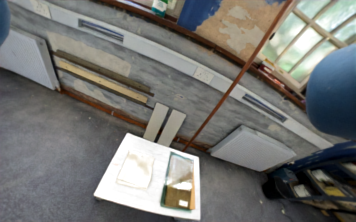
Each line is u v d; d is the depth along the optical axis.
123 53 0.843
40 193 0.613
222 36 0.656
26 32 0.790
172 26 0.638
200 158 1.403
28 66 0.957
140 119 1.321
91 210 0.672
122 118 1.332
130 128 1.331
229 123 1.112
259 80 0.780
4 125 0.775
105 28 0.724
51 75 1.028
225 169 1.417
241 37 0.634
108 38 0.741
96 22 0.676
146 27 0.699
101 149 1.021
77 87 1.174
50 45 0.879
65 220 0.579
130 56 0.850
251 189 1.314
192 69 0.787
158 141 1.308
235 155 1.278
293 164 1.407
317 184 1.190
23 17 0.746
